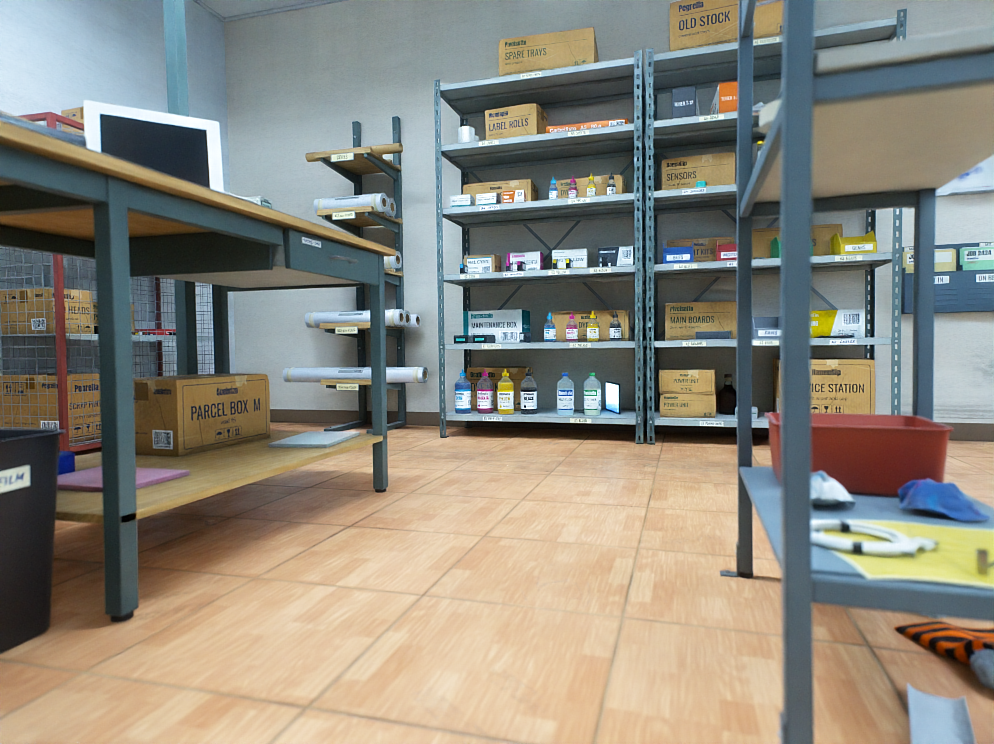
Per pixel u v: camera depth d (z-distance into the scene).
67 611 1.229
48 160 1.045
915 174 1.121
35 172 1.024
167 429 1.790
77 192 1.092
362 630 1.117
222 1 4.077
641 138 3.085
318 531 1.718
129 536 1.182
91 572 1.439
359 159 3.660
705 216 3.457
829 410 2.933
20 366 2.983
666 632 1.094
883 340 2.821
